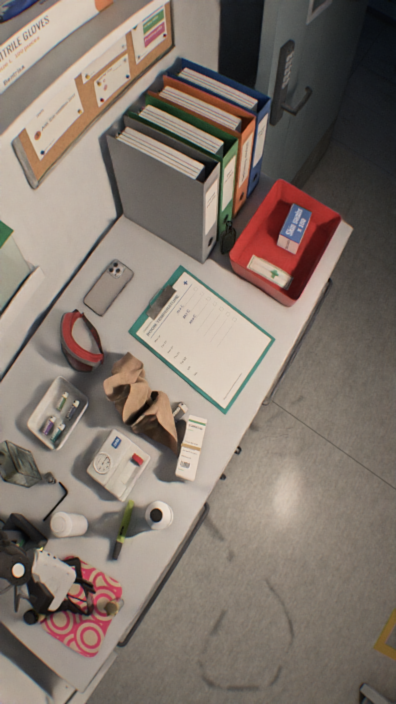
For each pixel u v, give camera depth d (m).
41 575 0.795
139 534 0.998
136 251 1.236
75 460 1.054
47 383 1.117
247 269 1.128
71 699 0.992
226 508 1.867
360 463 1.914
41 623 0.921
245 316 1.165
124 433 1.075
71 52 0.512
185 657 1.660
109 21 0.535
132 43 0.890
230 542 1.820
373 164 2.462
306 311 1.171
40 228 1.000
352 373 2.049
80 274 1.216
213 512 1.862
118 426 1.080
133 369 1.033
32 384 1.117
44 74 0.498
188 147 0.959
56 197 0.994
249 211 1.274
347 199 2.372
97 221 1.218
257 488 1.892
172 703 1.588
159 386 1.111
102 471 1.003
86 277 1.213
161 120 1.001
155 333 1.152
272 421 1.985
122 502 1.022
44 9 0.463
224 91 1.034
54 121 0.824
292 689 1.596
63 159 0.942
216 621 1.711
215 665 1.646
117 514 1.013
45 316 1.218
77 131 0.909
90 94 0.875
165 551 0.985
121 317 1.172
